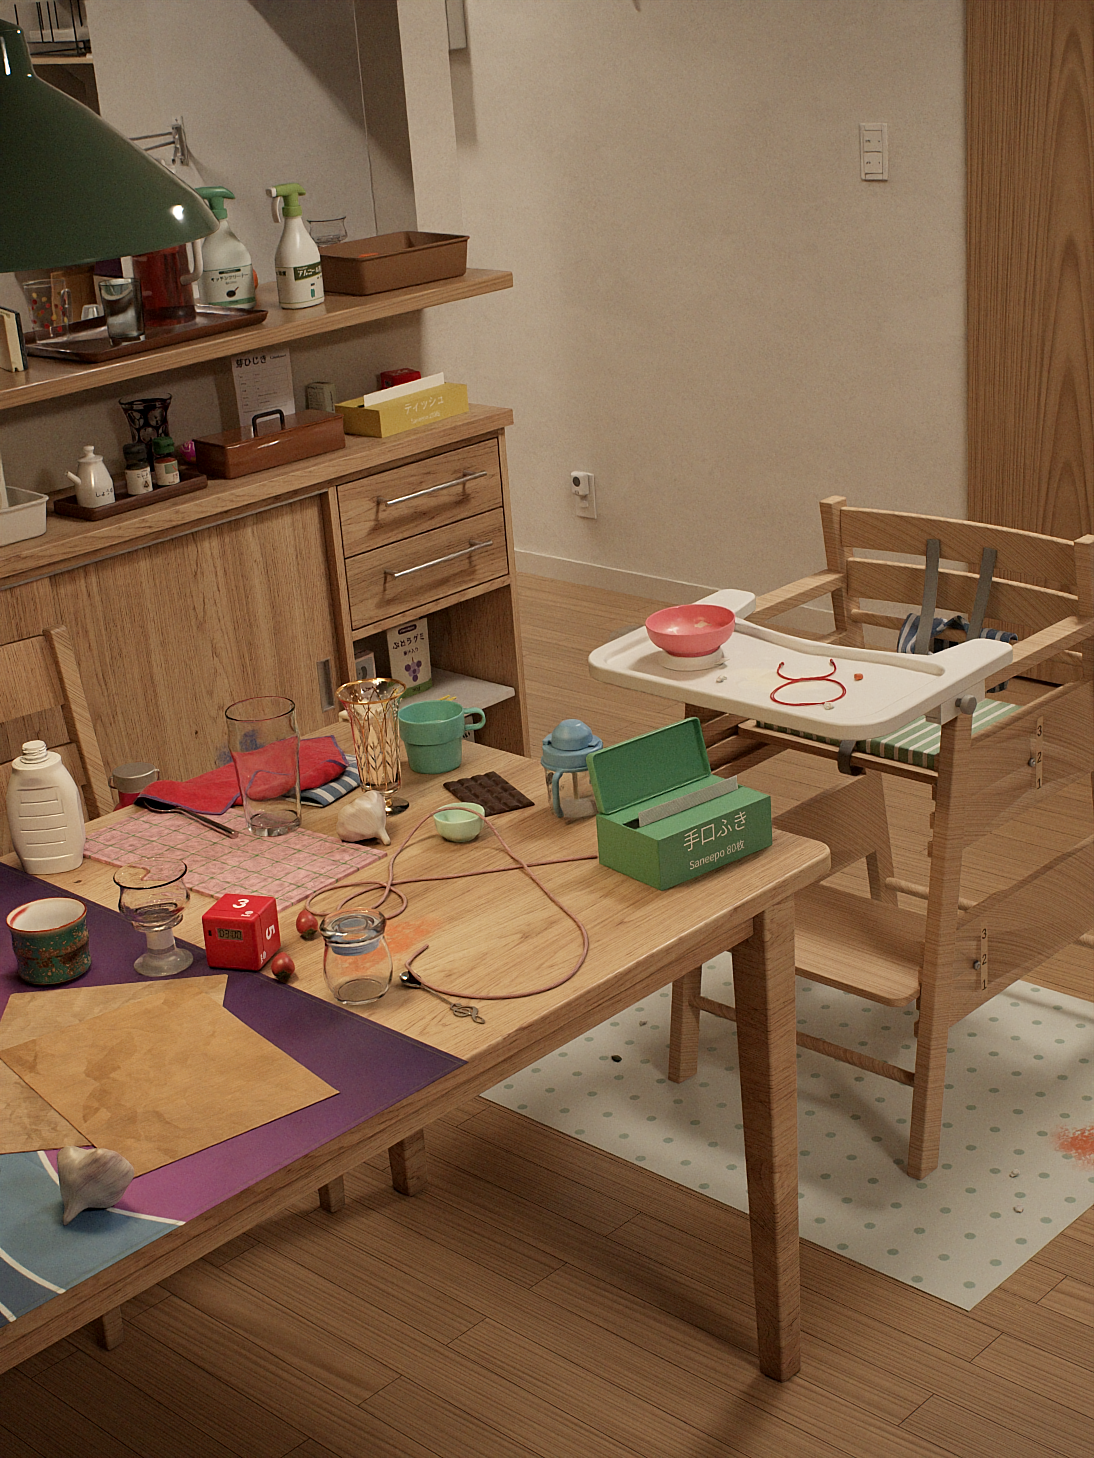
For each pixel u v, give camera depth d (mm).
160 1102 1989
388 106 4104
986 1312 2745
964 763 2893
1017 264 4556
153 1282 1875
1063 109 4374
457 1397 2664
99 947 2311
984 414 4726
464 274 4010
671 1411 2610
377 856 2475
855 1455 2513
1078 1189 2982
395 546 3894
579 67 5283
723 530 5419
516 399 5789
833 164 4854
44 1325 1797
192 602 3616
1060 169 4419
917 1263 2850
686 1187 3060
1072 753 3120
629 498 5611
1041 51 4368
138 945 2309
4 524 3339
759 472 5279
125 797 2903
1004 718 3004
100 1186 1809
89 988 2219
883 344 4910
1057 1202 2957
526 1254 2936
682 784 2457
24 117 1871
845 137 4810
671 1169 3103
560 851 2461
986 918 3035
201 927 2341
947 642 3364
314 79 4220
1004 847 4052
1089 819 4143
